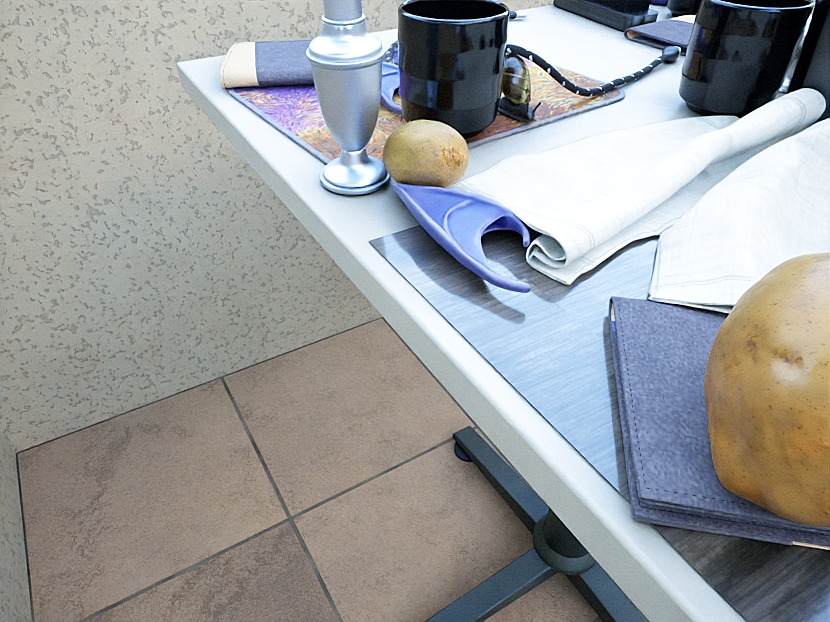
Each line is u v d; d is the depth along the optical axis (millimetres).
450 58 392
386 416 1212
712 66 452
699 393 229
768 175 325
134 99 910
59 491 1074
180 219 1053
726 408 182
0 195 887
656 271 309
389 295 304
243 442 1160
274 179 418
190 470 1110
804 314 165
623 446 225
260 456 1136
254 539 1003
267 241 1171
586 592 893
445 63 394
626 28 677
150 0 850
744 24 425
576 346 268
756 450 169
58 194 928
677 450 209
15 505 1024
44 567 964
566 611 913
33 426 1127
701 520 197
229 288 1185
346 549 990
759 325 175
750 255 290
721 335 192
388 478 1097
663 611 190
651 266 317
